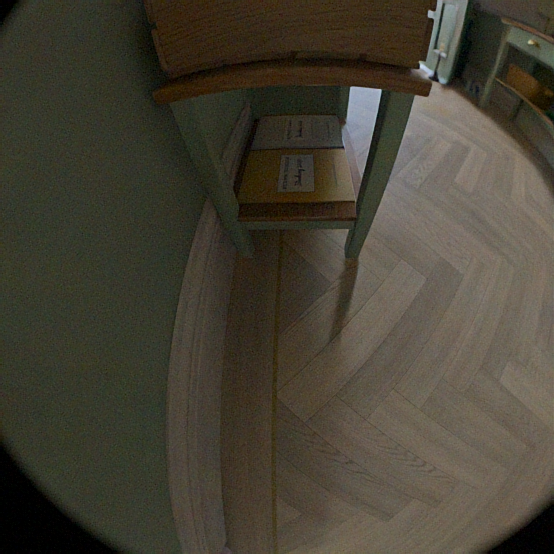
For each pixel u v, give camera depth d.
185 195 0.339
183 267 0.333
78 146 0.121
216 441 0.304
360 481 0.261
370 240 0.582
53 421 0.051
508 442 0.225
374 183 0.336
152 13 0.115
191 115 0.233
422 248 0.564
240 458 0.299
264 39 0.166
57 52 0.059
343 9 0.139
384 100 0.230
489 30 1.010
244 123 0.618
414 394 0.367
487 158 0.816
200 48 0.165
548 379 0.287
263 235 0.598
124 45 0.134
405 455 0.286
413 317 0.465
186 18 0.132
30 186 0.076
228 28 0.151
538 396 0.270
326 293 0.508
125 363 0.170
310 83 0.195
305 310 0.488
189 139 0.263
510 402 0.295
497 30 0.914
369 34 0.159
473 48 1.358
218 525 0.157
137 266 0.219
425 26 0.140
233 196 0.399
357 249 0.516
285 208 0.435
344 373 0.408
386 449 0.302
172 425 0.208
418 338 0.437
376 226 0.606
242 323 0.472
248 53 0.178
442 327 0.444
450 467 0.239
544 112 0.696
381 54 0.177
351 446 0.315
